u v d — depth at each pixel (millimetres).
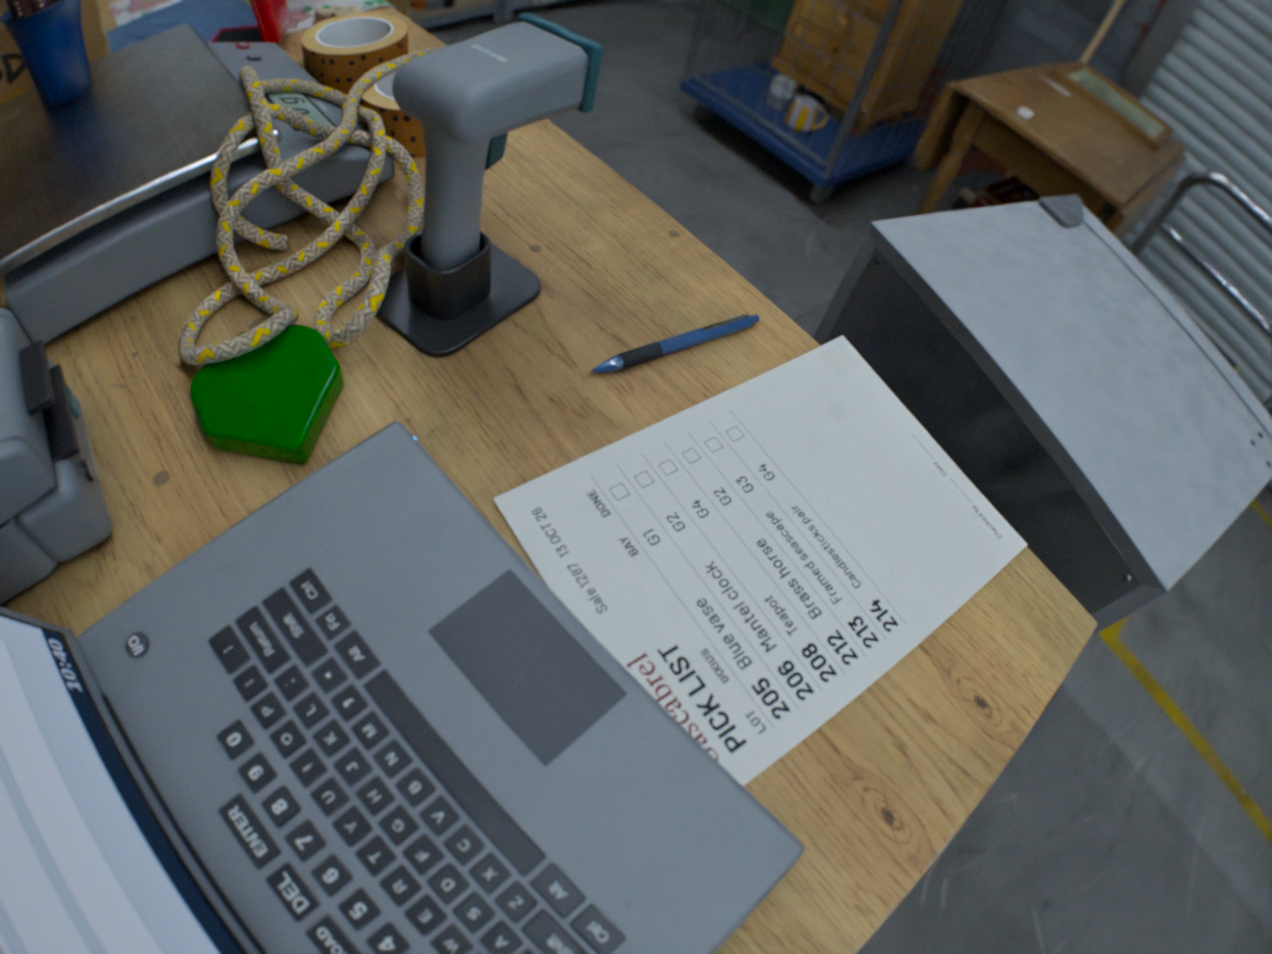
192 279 449
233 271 429
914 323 707
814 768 353
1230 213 1695
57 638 266
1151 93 1693
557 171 582
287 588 332
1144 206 1485
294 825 274
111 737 257
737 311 524
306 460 387
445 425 423
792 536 426
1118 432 615
